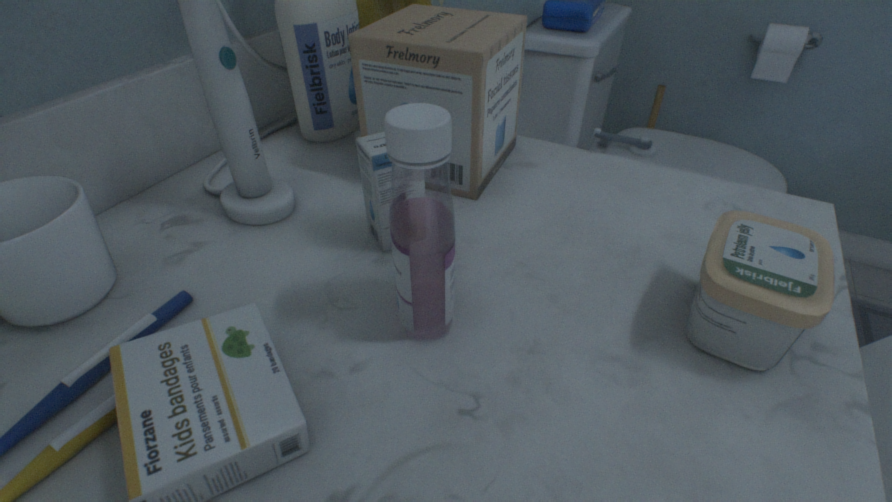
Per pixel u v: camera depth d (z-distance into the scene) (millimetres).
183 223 390
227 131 348
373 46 367
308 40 435
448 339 296
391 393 266
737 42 1479
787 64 1360
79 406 260
